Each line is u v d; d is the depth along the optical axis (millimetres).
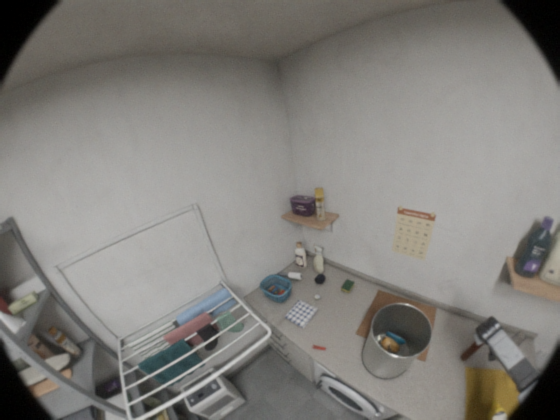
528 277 320
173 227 842
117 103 534
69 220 487
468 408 269
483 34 245
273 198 1263
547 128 208
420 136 652
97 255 592
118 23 280
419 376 511
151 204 748
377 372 571
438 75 472
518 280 341
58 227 452
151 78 597
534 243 296
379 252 1058
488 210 509
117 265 663
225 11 428
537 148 268
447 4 268
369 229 1060
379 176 890
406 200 821
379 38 557
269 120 1103
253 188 1134
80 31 211
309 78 930
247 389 1196
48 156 378
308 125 1094
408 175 768
